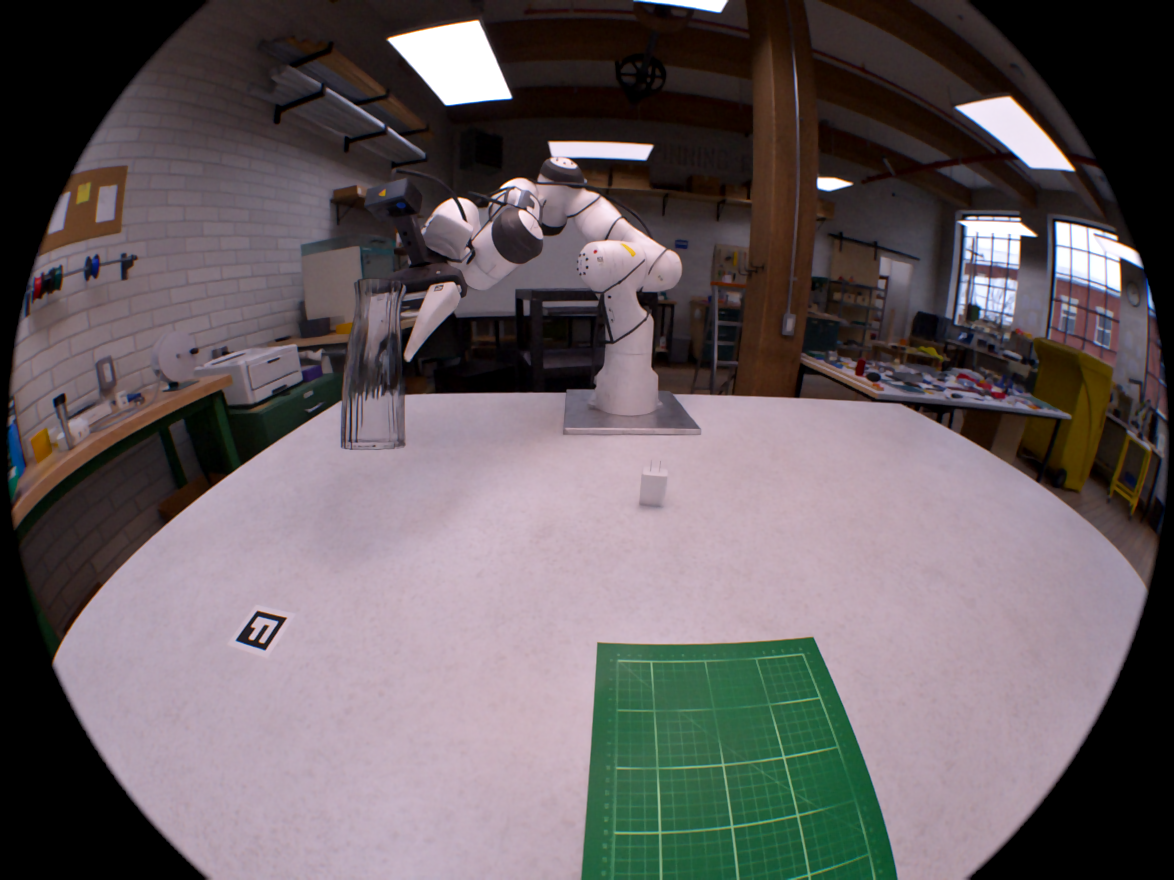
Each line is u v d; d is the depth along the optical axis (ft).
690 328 17.986
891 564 1.322
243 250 4.449
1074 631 0.638
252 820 0.389
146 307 2.769
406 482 1.953
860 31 5.003
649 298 6.170
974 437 7.102
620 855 0.512
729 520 1.691
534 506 1.790
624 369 2.758
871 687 0.831
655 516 1.728
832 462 2.252
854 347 16.767
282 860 0.329
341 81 4.920
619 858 0.506
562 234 8.170
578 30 7.288
